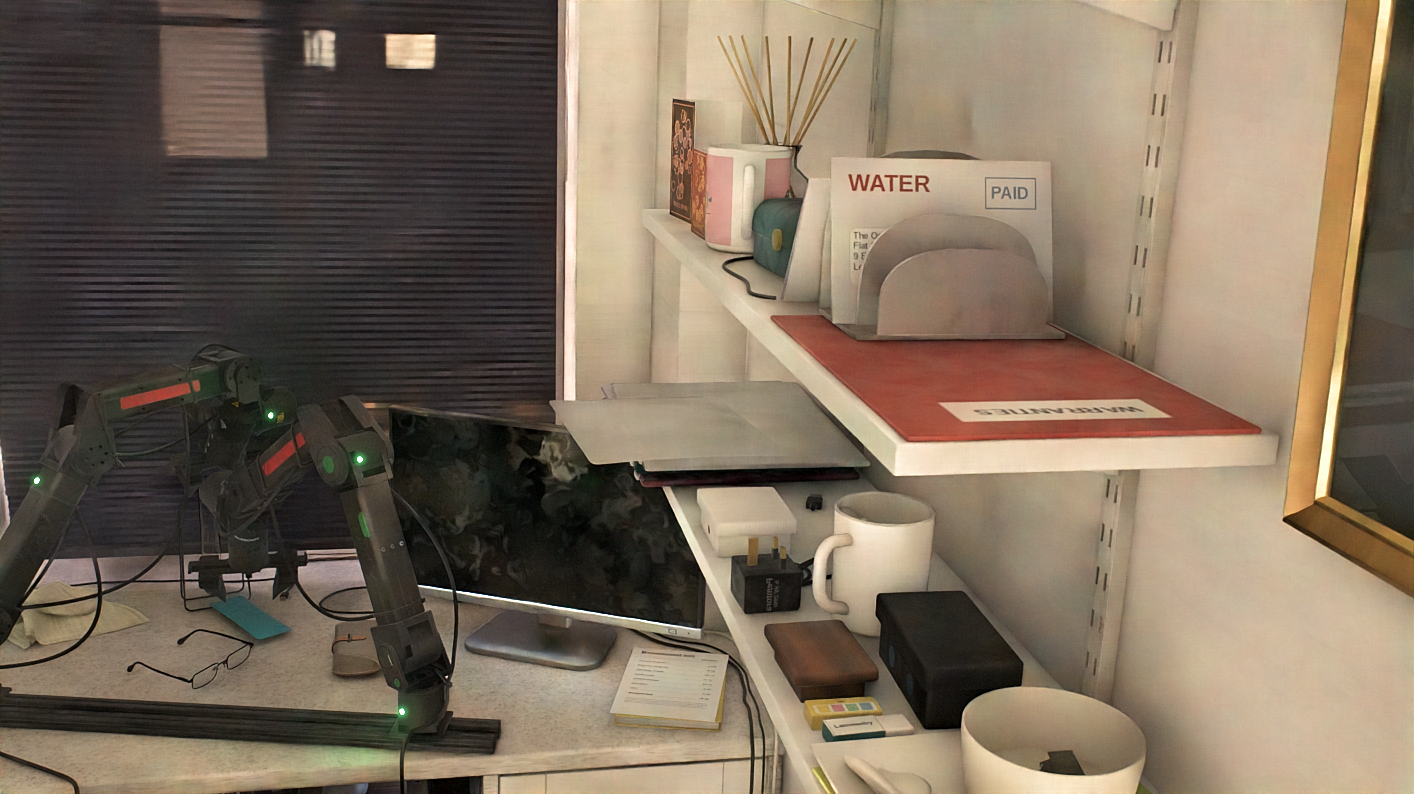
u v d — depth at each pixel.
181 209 2.138
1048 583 1.028
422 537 2.111
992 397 0.754
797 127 1.744
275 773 1.719
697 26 1.913
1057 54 1.000
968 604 0.992
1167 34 0.824
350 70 2.128
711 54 1.927
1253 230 0.760
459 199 2.213
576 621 2.157
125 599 2.202
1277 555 0.742
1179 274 0.837
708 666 2.009
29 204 2.090
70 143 2.077
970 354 0.857
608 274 2.258
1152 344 0.866
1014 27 1.074
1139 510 0.890
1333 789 0.698
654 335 2.259
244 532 1.951
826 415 1.539
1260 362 0.755
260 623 2.095
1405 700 0.644
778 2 1.833
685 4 1.921
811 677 0.925
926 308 0.888
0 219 2.089
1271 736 0.750
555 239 2.262
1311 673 0.714
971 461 0.684
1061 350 0.878
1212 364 0.802
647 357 2.309
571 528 2.032
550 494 2.028
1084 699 0.851
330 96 2.132
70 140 2.079
